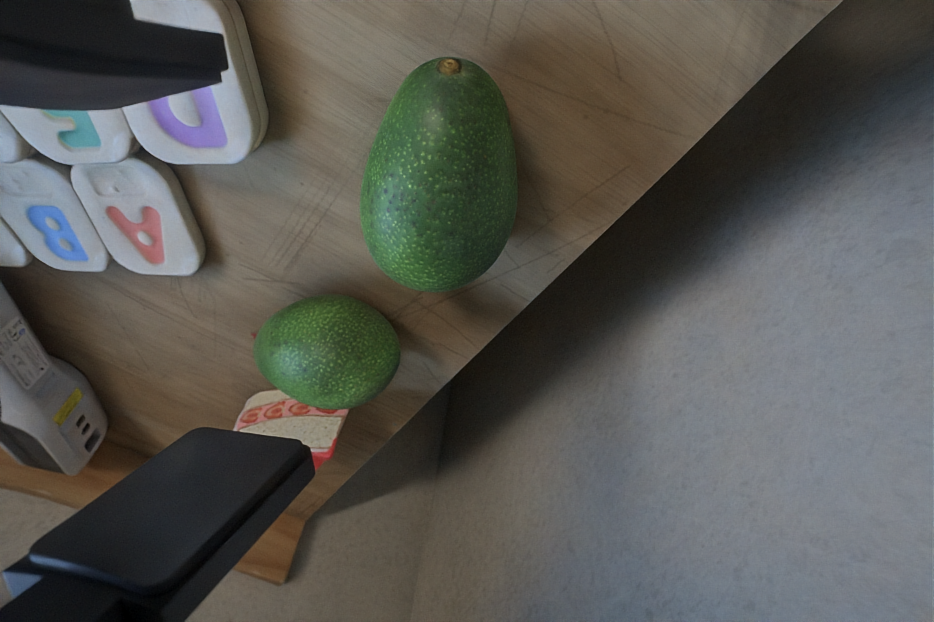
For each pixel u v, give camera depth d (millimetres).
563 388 519
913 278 260
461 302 302
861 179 314
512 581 445
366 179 198
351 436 427
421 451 720
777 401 299
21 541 440
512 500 507
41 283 349
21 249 310
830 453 255
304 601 529
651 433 382
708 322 383
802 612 234
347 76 220
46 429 384
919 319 248
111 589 69
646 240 514
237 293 325
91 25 55
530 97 215
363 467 659
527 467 510
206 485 88
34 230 298
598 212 247
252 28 210
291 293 318
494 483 554
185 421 451
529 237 263
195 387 409
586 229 255
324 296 285
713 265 408
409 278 207
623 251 543
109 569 70
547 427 512
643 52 196
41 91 63
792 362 301
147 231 288
